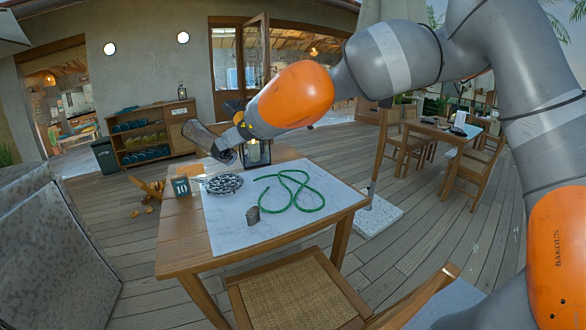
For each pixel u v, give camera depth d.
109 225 1.416
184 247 0.471
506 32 0.123
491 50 0.157
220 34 7.998
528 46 0.107
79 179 2.238
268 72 2.823
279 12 3.219
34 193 0.421
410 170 2.416
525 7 0.092
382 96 0.301
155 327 0.709
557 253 0.076
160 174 2.454
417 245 1.246
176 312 0.825
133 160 2.583
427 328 0.303
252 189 0.754
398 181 2.167
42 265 0.380
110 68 2.206
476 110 4.447
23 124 1.539
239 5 2.837
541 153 0.118
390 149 3.174
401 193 1.928
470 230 1.258
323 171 0.882
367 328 0.333
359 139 3.700
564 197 0.083
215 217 0.594
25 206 0.365
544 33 0.088
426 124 1.857
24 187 0.377
